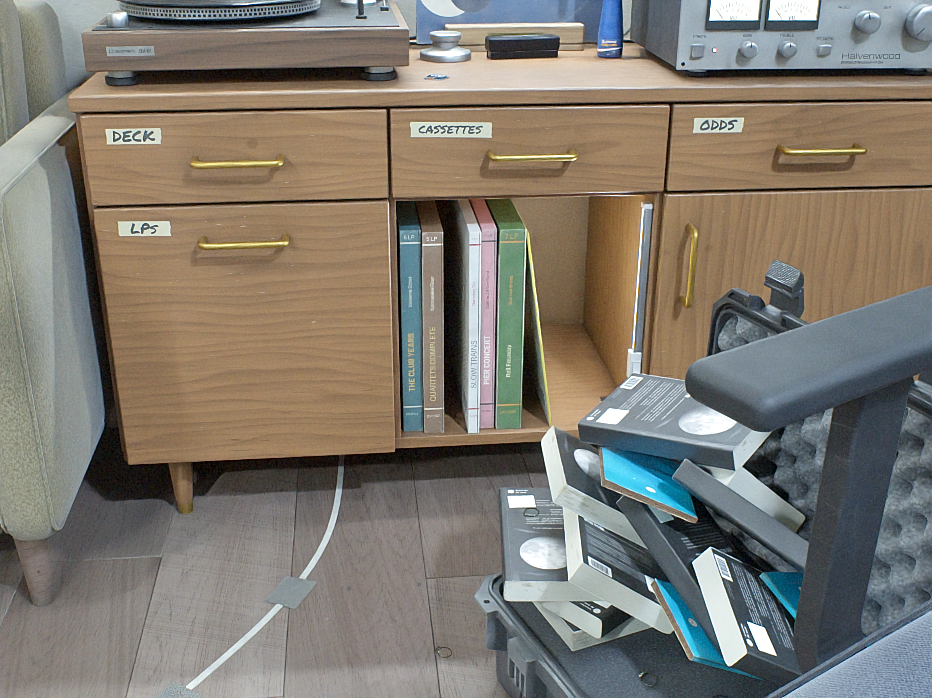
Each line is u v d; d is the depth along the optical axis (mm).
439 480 1792
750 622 1064
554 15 1726
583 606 1203
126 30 1395
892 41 1494
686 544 1174
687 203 1515
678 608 1143
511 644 1214
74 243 1455
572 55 1680
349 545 1619
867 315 699
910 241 1576
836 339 663
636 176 1491
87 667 1367
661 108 1456
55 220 1374
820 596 750
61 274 1393
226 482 1782
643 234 1555
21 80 1577
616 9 1629
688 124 1469
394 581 1538
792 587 1146
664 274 1554
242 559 1584
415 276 1557
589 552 1154
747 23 1459
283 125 1411
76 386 1443
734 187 1513
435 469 1825
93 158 1401
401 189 1463
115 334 1501
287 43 1414
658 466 1270
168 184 1426
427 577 1547
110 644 1408
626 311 1716
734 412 608
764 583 1141
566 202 1952
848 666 679
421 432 1653
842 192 1533
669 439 1185
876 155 1516
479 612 1474
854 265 1581
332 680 1349
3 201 1218
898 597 1150
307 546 1616
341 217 1469
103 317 1509
